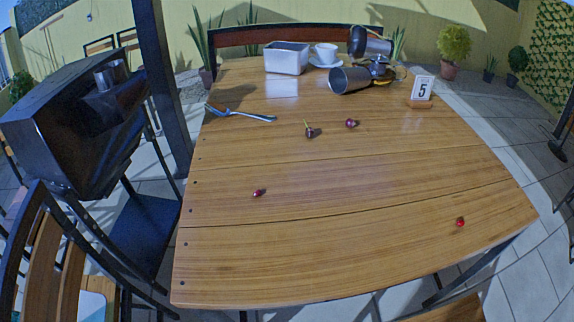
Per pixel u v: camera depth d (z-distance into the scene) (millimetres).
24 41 1704
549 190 1274
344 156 531
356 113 665
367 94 757
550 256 847
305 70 898
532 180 1382
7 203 1107
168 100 1135
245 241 378
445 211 409
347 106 693
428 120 651
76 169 451
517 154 1642
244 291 313
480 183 459
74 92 416
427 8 2611
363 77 729
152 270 831
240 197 447
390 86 812
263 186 467
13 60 1710
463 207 413
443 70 2762
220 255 356
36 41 1832
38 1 1438
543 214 1111
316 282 325
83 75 435
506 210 393
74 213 457
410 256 347
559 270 742
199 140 576
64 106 390
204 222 403
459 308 466
